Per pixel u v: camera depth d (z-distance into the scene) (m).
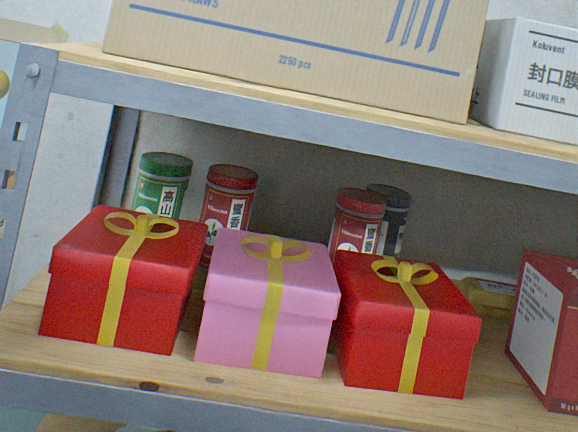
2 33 1.016
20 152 0.577
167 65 0.656
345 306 0.711
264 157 1.054
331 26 0.675
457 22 0.692
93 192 1.025
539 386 0.713
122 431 0.890
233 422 0.593
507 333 0.878
